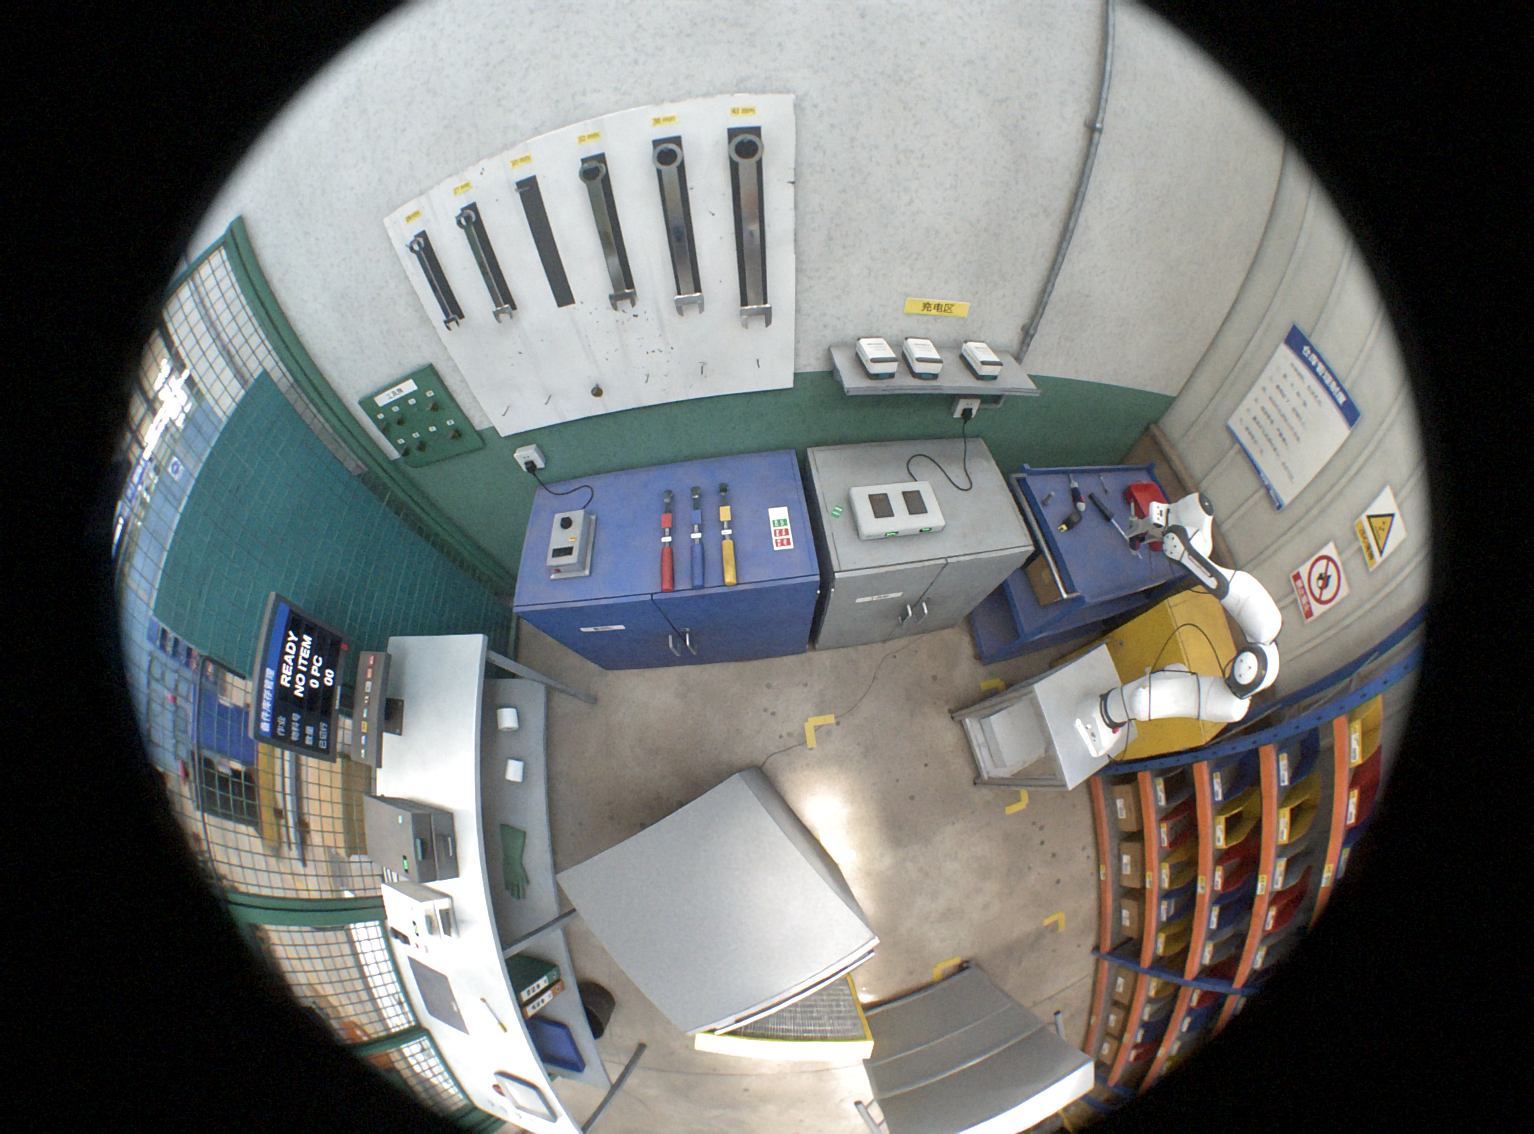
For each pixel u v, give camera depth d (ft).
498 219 1.731
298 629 1.640
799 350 3.357
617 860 2.492
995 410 4.184
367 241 1.341
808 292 2.847
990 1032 1.630
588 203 1.862
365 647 2.777
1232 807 1.808
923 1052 1.722
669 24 0.820
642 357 3.117
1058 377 3.704
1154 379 3.575
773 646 5.450
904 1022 2.478
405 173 1.069
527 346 2.743
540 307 2.472
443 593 4.563
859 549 3.827
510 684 4.524
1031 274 2.604
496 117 1.068
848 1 0.700
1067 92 0.955
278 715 1.193
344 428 2.544
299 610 1.688
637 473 4.372
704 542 3.904
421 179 1.192
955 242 2.423
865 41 1.003
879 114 1.527
